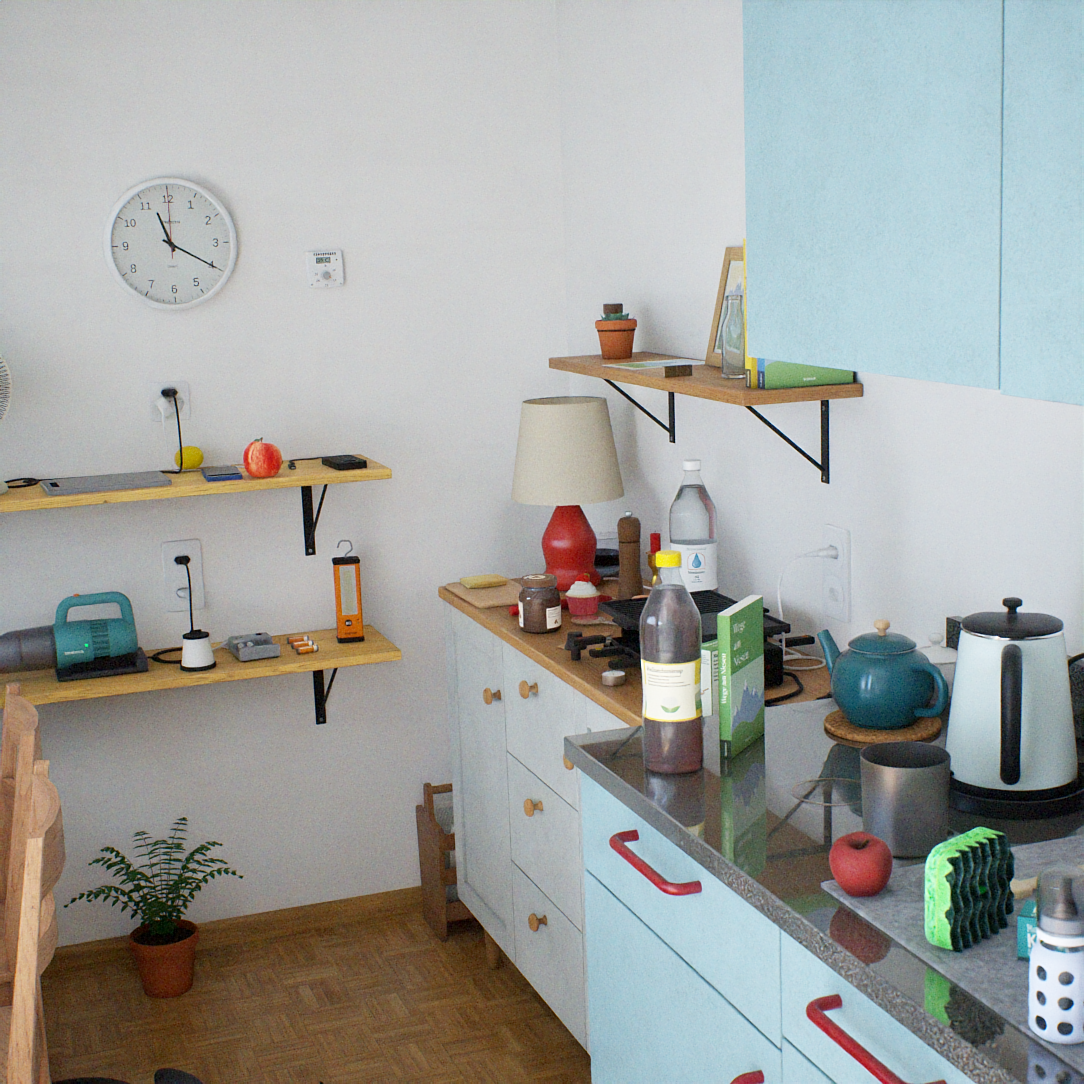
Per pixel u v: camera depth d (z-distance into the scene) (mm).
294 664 3658
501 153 3921
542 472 3514
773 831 1997
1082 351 1692
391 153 3835
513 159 3933
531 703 3196
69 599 3595
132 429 3739
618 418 3795
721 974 2005
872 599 2823
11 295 3609
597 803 2348
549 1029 3513
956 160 1864
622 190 3648
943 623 2627
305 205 3788
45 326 3643
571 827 3049
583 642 2986
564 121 3930
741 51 3073
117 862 3741
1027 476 2387
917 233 1951
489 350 3987
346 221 3825
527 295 3997
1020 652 1964
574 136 3880
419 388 3944
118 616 3793
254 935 4008
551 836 3161
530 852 3291
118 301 3685
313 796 4015
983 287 1840
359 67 3780
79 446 3706
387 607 4002
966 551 2549
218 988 3761
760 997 1909
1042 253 1737
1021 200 1762
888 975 1611
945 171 1886
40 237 3610
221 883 3973
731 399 2746
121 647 3613
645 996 2246
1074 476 2288
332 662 3686
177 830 3774
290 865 4023
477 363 3982
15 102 3551
